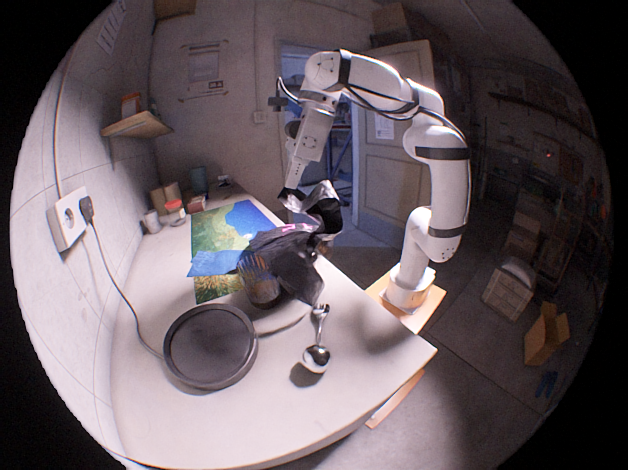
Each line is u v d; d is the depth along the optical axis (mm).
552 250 992
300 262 340
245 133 1425
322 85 285
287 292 417
